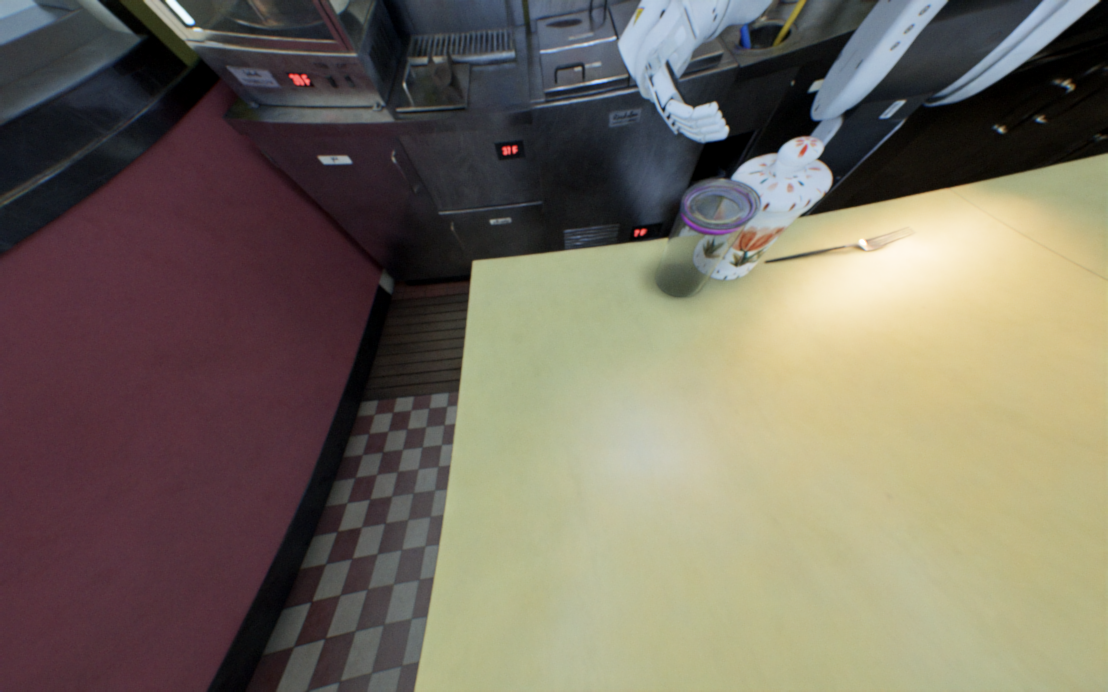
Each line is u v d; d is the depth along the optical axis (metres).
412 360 1.581
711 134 0.450
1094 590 0.334
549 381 0.462
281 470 1.119
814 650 0.311
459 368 1.538
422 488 1.261
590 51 1.067
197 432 0.927
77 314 0.791
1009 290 0.478
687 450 0.396
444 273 1.700
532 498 0.383
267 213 1.177
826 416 0.407
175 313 0.913
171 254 0.927
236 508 1.003
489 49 1.144
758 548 0.344
